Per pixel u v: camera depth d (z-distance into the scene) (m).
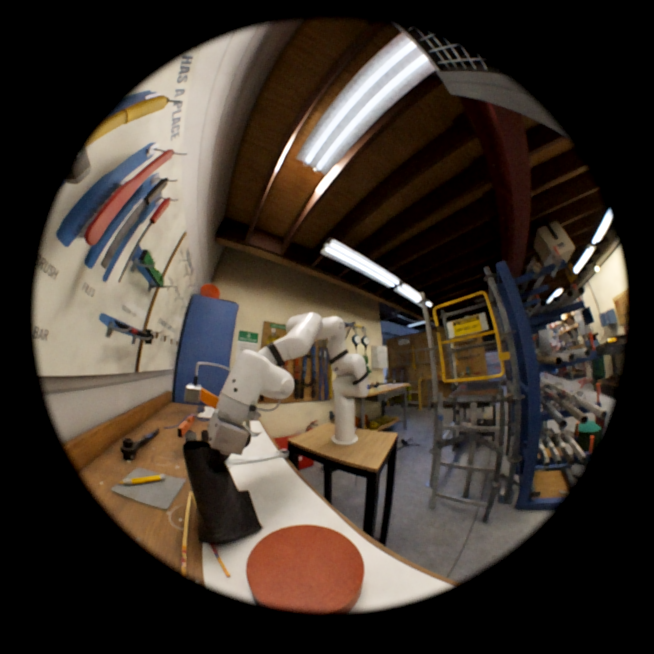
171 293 0.627
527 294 0.858
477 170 0.672
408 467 1.228
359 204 1.254
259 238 1.515
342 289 3.128
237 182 0.986
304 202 1.271
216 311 1.134
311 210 1.124
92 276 0.125
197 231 0.778
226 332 1.146
